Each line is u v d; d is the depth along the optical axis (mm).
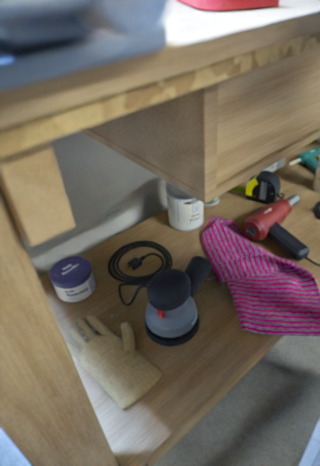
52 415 431
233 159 429
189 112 368
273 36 312
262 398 987
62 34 145
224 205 1202
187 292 761
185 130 386
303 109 486
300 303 883
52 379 402
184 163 414
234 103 385
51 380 402
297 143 507
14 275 309
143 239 1077
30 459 441
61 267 895
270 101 427
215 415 954
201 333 832
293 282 925
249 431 924
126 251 1033
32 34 138
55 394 418
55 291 931
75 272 882
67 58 198
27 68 186
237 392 999
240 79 375
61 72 199
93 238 1103
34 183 265
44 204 278
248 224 1040
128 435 672
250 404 975
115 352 778
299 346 1103
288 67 422
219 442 905
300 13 327
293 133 497
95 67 217
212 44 269
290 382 1019
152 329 801
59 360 396
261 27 297
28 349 358
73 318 868
